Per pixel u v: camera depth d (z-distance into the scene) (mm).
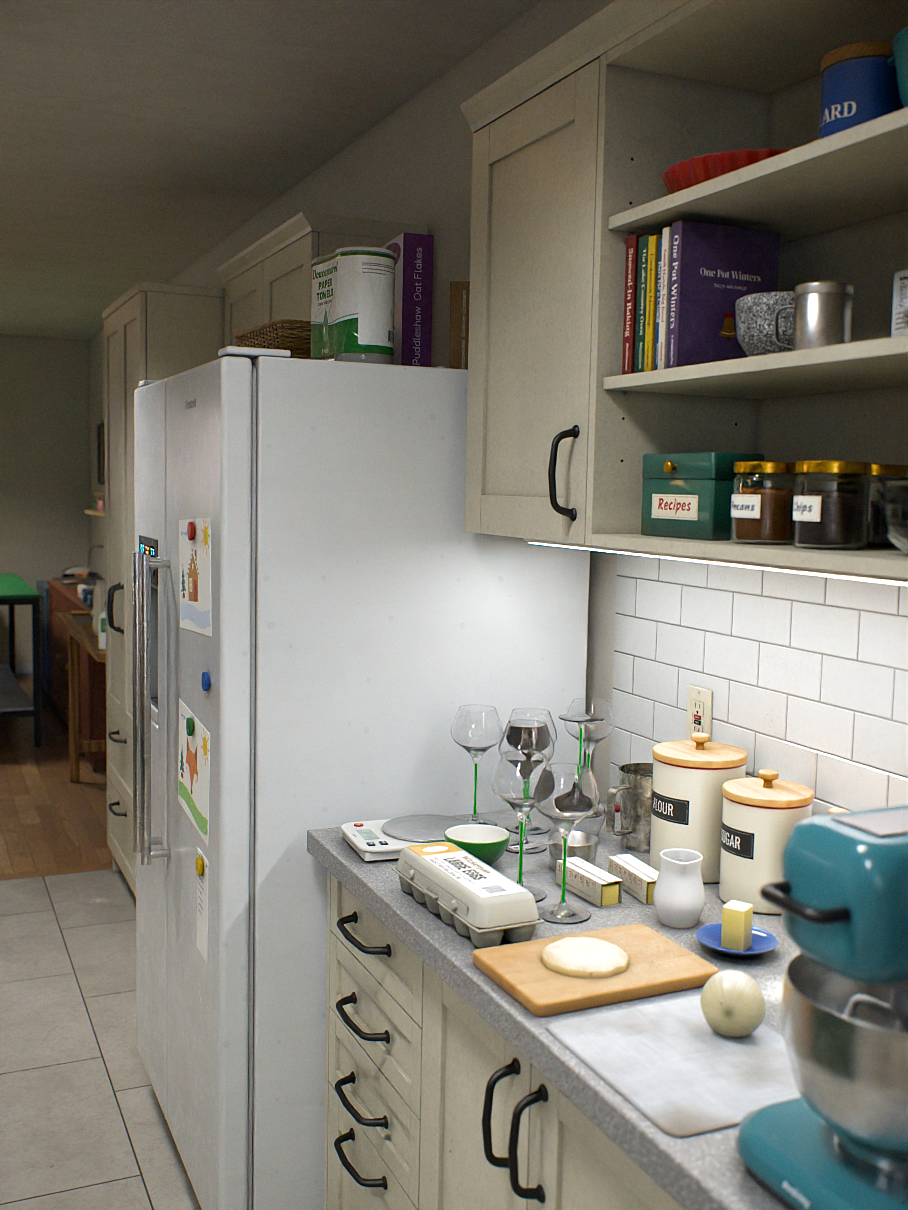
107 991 3650
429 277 2481
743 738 2056
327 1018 2238
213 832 2216
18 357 9173
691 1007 1471
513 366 2089
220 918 2185
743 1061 1334
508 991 1502
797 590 1924
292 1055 2262
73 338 9292
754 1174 1103
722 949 1612
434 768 2326
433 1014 1774
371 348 2288
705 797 1928
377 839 2059
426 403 2249
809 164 1426
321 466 2177
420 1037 1822
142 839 2570
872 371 1475
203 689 2222
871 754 1781
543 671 2405
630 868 1897
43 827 5346
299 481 2163
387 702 2273
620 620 2407
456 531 2298
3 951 3940
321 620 2204
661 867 1755
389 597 2255
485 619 2341
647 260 1754
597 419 1831
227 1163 2229
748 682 2041
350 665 2236
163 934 2690
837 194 1566
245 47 2986
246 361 2104
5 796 5850
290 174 4207
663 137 1832
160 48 3006
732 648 2079
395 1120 1948
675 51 1722
